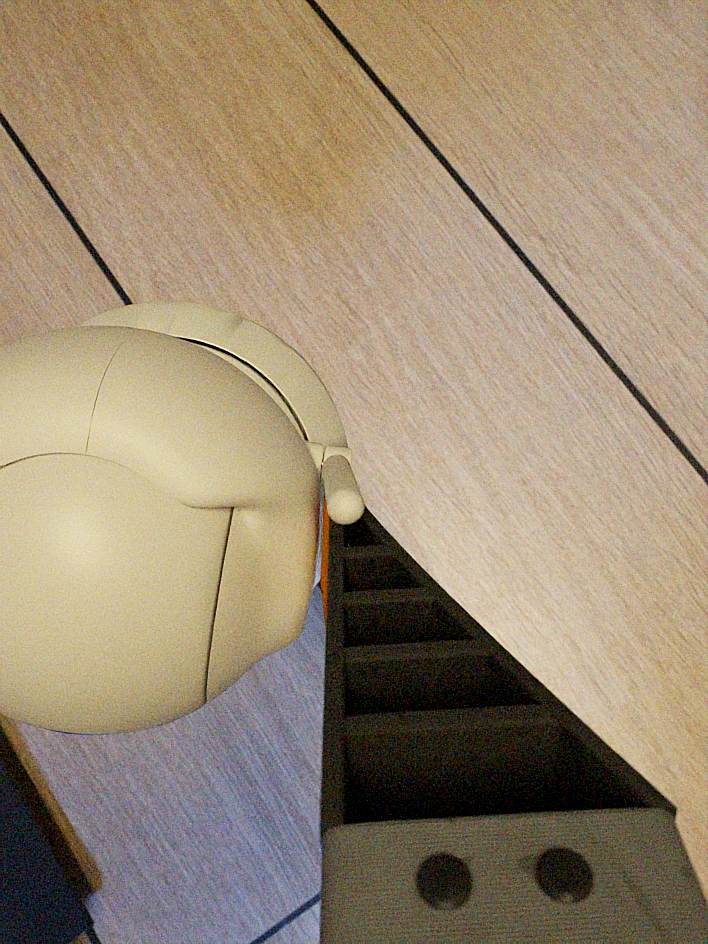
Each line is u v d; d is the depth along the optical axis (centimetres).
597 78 52.0
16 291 53.6
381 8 54.5
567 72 52.3
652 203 50.1
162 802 46.7
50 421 10.7
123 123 55.0
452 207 51.5
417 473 48.6
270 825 45.9
